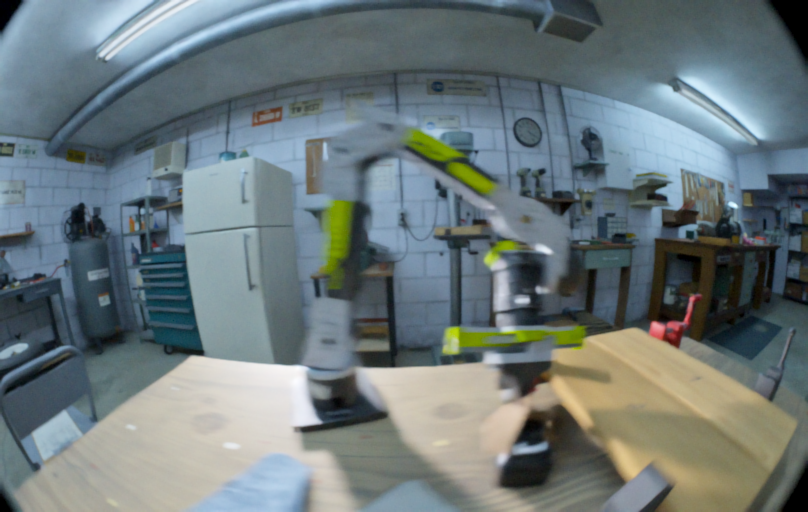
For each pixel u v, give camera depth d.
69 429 0.324
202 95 1.673
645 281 2.099
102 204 1.964
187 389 0.404
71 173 1.407
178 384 0.415
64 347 0.345
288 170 2.031
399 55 1.620
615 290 2.119
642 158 1.917
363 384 0.452
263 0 0.861
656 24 0.663
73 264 1.402
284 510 0.185
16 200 0.682
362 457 0.294
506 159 1.985
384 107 1.945
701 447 0.111
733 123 1.063
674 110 1.573
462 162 0.306
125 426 0.248
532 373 0.287
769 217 1.540
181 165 1.903
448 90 1.909
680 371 0.246
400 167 1.995
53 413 0.229
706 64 0.691
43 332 1.035
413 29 1.307
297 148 2.004
